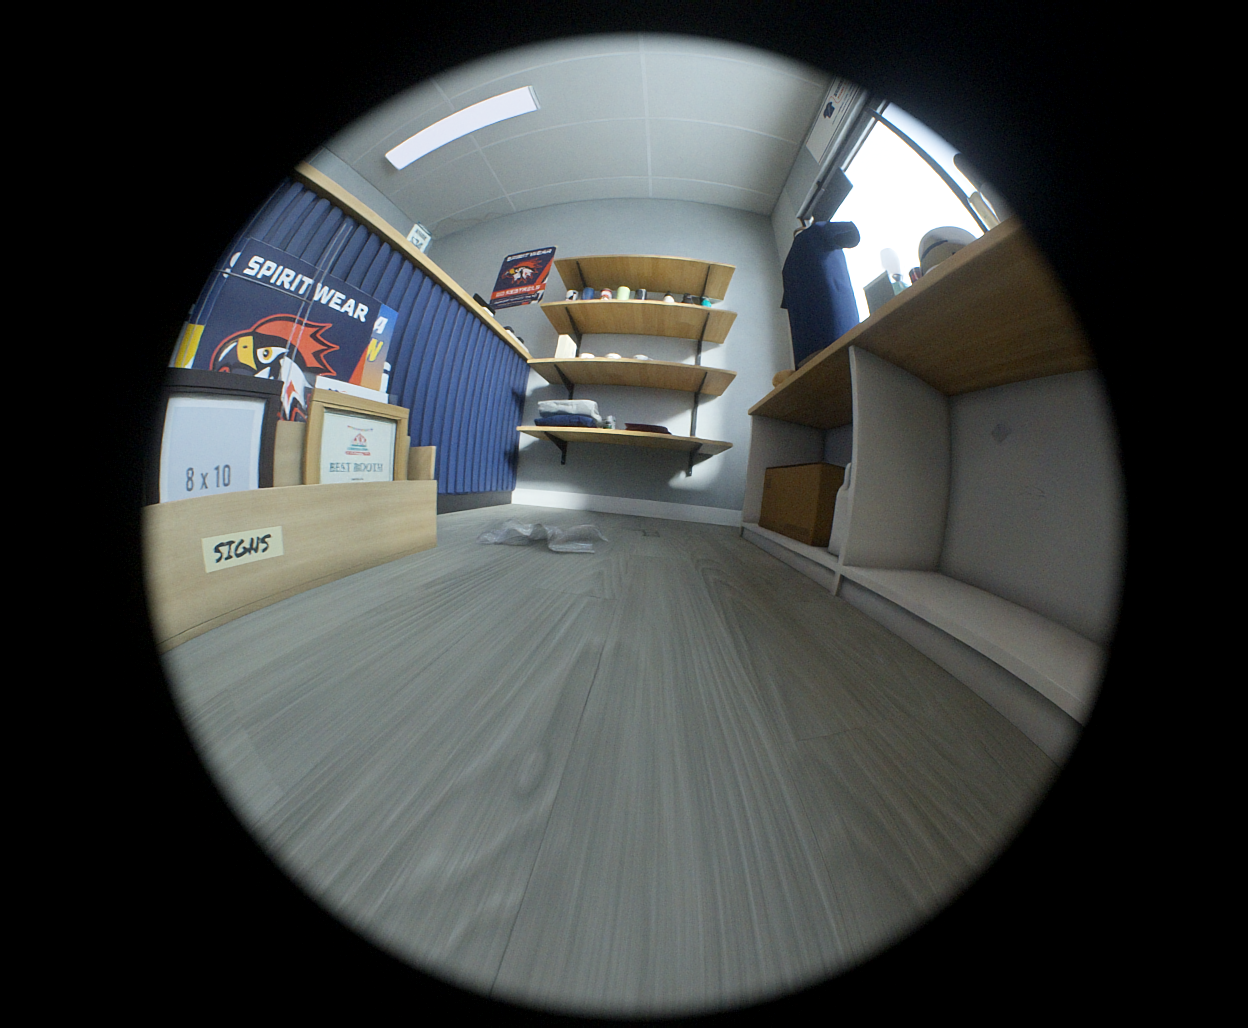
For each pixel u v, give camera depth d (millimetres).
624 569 582
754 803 106
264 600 134
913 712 143
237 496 92
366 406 344
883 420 426
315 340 225
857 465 447
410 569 402
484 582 415
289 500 184
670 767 141
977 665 132
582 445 1607
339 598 240
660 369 1238
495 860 57
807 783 112
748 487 1166
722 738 167
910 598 280
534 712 178
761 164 673
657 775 134
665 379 1365
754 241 1287
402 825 52
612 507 1641
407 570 394
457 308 767
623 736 168
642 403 1551
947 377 321
